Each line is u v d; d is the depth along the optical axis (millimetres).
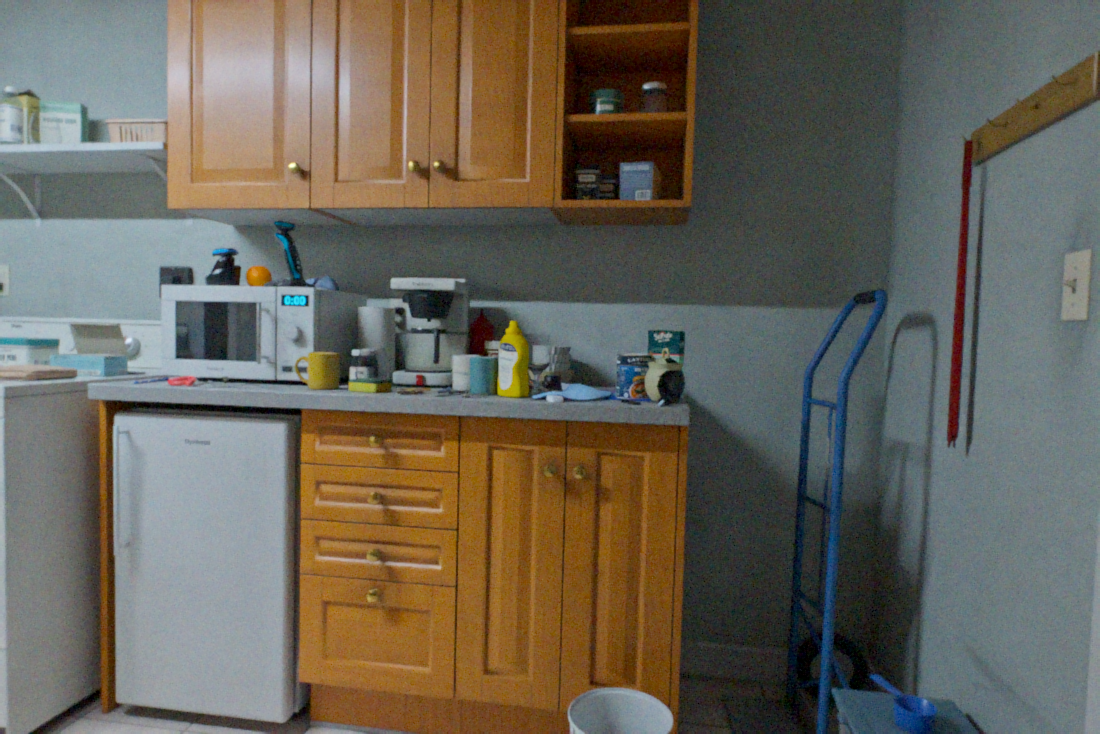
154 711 1910
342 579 1762
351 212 2062
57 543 1807
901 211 1974
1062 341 1171
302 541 1775
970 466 1494
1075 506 1120
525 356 1712
